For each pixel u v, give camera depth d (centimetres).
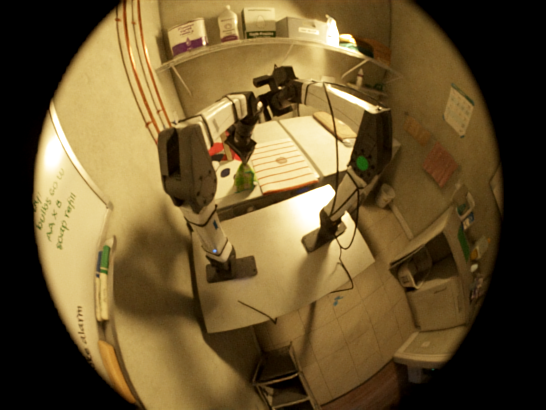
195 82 74.6
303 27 45.9
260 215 61.5
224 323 37.3
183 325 30.1
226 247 36.5
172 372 13.0
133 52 18.5
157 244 35.6
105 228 15.8
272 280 46.1
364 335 82.6
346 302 108.2
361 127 19.5
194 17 35.9
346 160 77.0
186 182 19.4
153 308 22.4
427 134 73.6
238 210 68.3
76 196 8.6
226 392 21.6
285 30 49.1
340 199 35.7
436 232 59.5
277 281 45.8
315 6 42.4
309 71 91.4
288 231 56.5
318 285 43.6
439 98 42.5
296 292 43.0
